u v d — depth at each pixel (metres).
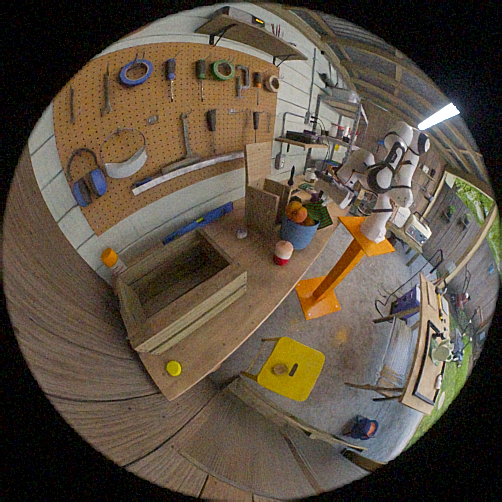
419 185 1.425
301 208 0.533
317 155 1.451
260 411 0.709
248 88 0.439
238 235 0.683
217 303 0.409
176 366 0.330
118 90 0.129
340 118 1.264
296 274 0.589
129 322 0.289
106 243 0.444
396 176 1.845
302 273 0.593
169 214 0.647
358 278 1.628
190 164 0.496
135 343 0.250
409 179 0.395
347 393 0.769
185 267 0.577
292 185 1.167
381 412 0.474
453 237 1.104
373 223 0.671
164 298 0.480
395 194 0.482
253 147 0.489
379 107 1.162
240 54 0.252
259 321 0.462
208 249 0.544
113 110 0.175
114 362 0.225
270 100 0.565
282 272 0.594
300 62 0.413
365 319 1.263
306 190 1.099
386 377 0.591
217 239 0.699
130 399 0.162
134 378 0.251
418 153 0.285
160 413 0.200
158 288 0.503
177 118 0.370
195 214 0.774
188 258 0.593
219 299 0.402
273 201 0.570
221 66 0.277
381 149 1.800
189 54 0.163
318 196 0.911
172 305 0.331
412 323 1.105
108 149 0.257
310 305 1.394
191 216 0.760
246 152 0.477
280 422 0.631
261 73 0.372
